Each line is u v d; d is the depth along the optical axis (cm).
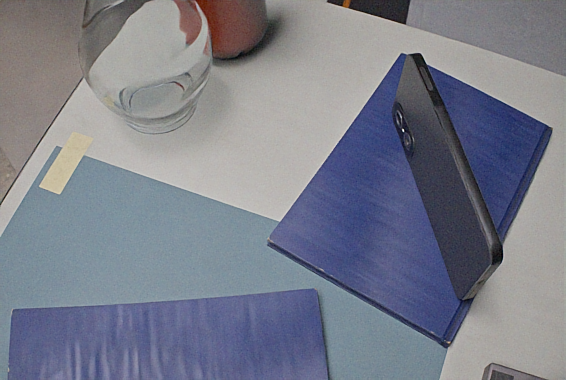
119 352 35.3
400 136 42.4
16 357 34.8
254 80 46.7
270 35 49.1
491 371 34.9
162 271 39.0
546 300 38.6
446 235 37.4
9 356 34.8
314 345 35.8
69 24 101.4
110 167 42.7
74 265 39.0
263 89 46.3
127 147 43.6
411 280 38.0
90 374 34.5
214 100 45.7
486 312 38.2
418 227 39.8
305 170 43.0
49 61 106.5
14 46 100.0
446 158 35.2
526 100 46.7
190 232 40.4
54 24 99.9
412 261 38.7
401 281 38.0
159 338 35.8
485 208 32.5
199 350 35.5
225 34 44.2
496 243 31.5
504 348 37.0
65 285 38.3
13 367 34.5
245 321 36.5
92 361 34.9
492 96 46.7
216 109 45.3
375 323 37.7
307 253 38.8
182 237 40.2
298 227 39.6
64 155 43.0
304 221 39.8
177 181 42.3
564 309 38.3
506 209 40.6
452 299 37.5
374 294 37.5
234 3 41.8
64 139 43.8
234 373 34.9
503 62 48.5
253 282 38.8
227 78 46.8
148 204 41.3
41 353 35.0
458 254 35.9
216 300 37.0
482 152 42.8
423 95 36.8
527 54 79.7
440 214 37.8
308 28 49.5
